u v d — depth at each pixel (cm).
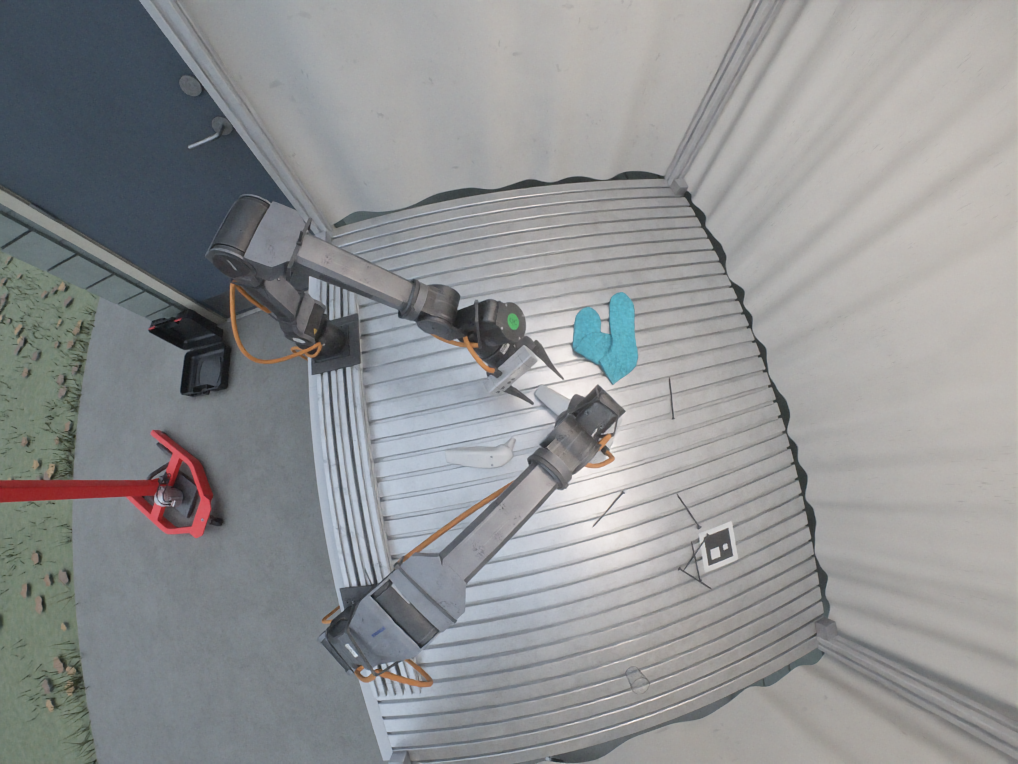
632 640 56.5
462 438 67.4
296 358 154.7
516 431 69.1
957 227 26.8
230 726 103.5
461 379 70.6
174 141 66.6
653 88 60.3
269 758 100.4
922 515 37.1
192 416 145.9
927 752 24.3
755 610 57.1
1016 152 18.1
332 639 37.5
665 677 54.1
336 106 50.3
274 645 117.5
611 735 50.5
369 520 60.0
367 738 107.2
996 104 18.5
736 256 74.2
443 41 44.7
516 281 76.8
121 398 147.7
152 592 119.4
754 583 58.8
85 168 59.2
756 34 42.3
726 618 57.3
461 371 71.1
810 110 42.3
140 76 48.1
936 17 20.0
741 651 54.6
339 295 72.6
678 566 61.5
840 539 53.5
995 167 20.4
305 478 139.5
